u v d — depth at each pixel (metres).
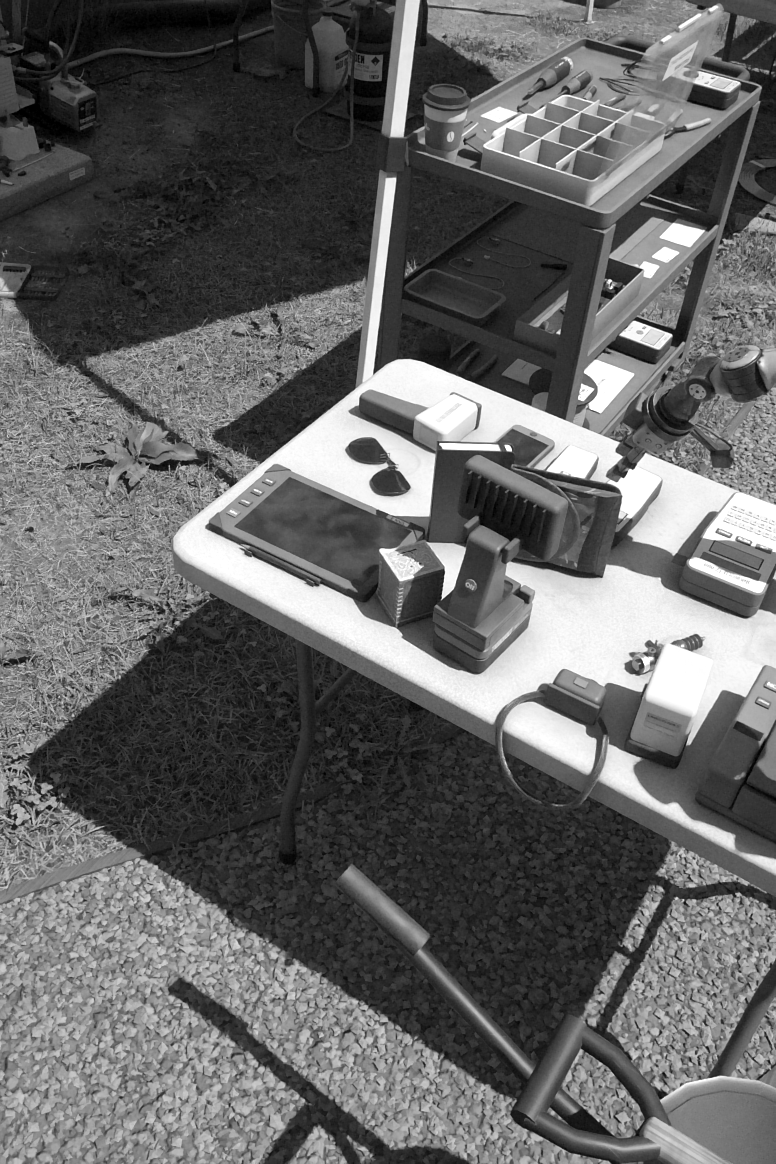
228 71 4.733
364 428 1.689
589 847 2.052
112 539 2.563
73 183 3.828
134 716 2.199
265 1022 1.771
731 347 3.353
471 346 2.888
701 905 1.978
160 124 4.271
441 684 1.327
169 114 4.337
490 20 5.468
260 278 3.481
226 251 3.594
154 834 2.010
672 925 1.944
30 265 3.414
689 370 3.249
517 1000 1.830
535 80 2.505
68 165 3.789
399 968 1.858
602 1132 1.283
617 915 1.957
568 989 1.851
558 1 5.760
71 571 2.481
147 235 3.584
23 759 2.107
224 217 3.756
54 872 1.932
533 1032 1.794
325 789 2.096
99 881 1.936
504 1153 1.654
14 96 3.779
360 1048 1.756
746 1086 1.174
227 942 1.870
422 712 2.254
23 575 2.462
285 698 2.208
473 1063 1.748
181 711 2.200
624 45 2.700
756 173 4.315
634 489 1.575
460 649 1.333
